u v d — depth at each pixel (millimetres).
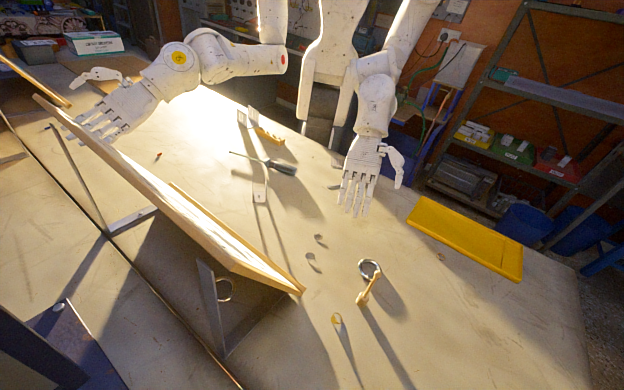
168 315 444
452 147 2317
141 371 381
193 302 467
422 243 659
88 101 979
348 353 438
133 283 478
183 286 487
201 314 453
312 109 993
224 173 763
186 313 451
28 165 674
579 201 1955
